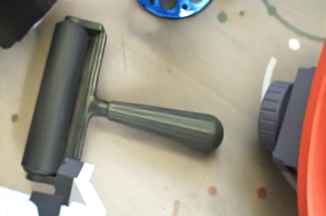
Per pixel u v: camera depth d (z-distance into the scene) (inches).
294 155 7.92
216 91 10.10
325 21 10.41
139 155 9.81
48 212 3.72
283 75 10.13
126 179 9.69
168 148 9.82
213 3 10.64
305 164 5.69
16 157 9.92
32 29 10.32
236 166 9.66
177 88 10.16
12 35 9.85
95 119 10.06
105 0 10.78
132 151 9.84
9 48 10.53
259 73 10.16
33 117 9.12
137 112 9.16
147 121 9.11
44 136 8.86
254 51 10.30
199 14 10.59
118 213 9.52
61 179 5.36
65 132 9.32
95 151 9.88
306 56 10.21
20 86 10.33
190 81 10.18
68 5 10.79
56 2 10.83
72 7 10.77
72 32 9.43
